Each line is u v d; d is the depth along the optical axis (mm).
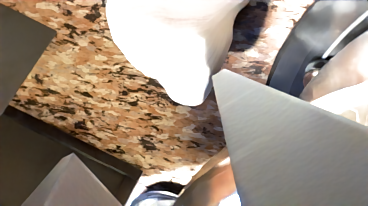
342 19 316
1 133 478
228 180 216
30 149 477
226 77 63
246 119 52
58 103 470
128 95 432
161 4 310
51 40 409
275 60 354
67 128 491
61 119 485
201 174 237
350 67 270
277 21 337
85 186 69
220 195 217
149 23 305
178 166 473
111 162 490
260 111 52
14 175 457
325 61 335
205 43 313
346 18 315
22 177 458
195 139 441
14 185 451
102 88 437
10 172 458
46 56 434
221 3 321
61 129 495
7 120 488
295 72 354
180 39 309
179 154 461
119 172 488
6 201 441
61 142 488
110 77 425
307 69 343
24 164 466
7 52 400
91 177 71
